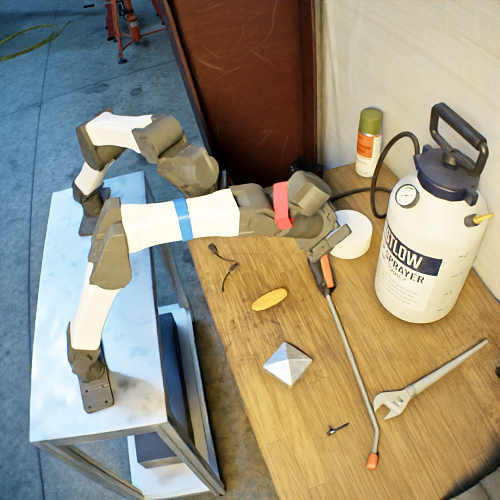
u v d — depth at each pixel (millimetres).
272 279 1041
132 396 913
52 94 3873
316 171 1131
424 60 966
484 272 1005
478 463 701
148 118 824
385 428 779
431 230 724
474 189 692
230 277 1057
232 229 718
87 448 1684
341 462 746
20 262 2435
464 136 630
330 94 1565
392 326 925
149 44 4376
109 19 4471
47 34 5259
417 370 850
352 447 763
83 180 1143
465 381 817
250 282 1042
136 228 663
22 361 1988
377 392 830
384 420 790
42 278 1161
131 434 899
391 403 798
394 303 904
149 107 3429
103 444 1695
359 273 1028
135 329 1028
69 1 6372
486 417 758
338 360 887
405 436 762
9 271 2396
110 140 898
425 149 759
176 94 3524
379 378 850
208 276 1065
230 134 1497
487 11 700
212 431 1708
